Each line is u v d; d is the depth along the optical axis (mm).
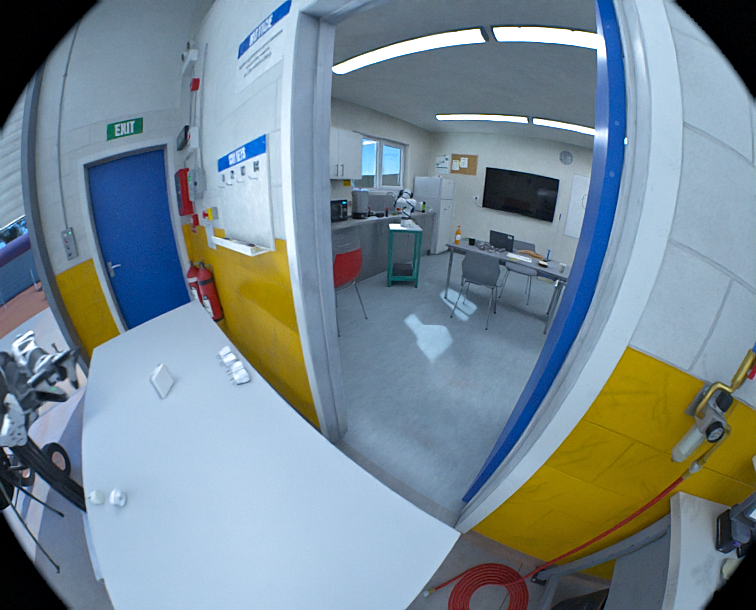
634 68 135
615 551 343
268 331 1259
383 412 1643
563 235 3770
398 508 442
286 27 406
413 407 1688
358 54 1386
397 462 1313
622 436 354
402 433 1496
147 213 1553
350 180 3369
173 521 311
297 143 625
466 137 4056
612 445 375
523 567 706
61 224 762
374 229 3356
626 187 270
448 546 361
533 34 701
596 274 424
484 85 1803
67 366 186
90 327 1240
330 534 381
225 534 332
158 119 1140
